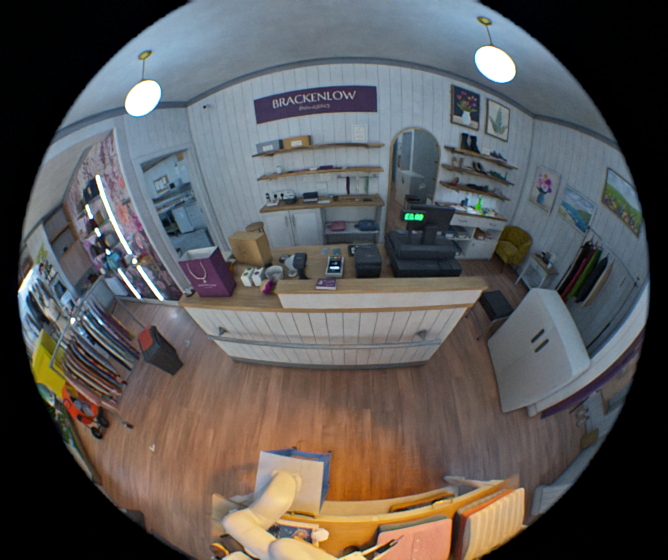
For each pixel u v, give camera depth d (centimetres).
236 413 122.7
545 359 68.4
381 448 100.9
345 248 132.8
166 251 168.2
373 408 126.7
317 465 56.9
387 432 110.2
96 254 118.8
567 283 106.2
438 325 104.5
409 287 79.8
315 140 190.0
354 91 142.6
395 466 87.8
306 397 137.1
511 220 230.8
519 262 203.5
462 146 165.2
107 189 88.7
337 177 211.7
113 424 65.9
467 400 116.2
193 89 99.4
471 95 114.7
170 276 180.2
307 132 182.6
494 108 115.4
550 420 61.8
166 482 48.8
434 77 113.1
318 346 107.3
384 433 109.9
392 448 99.6
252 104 150.9
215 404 126.4
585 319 81.2
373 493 72.5
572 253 107.7
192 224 423.3
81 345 52.5
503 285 212.9
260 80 128.1
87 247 139.6
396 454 95.3
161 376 137.9
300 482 49.2
